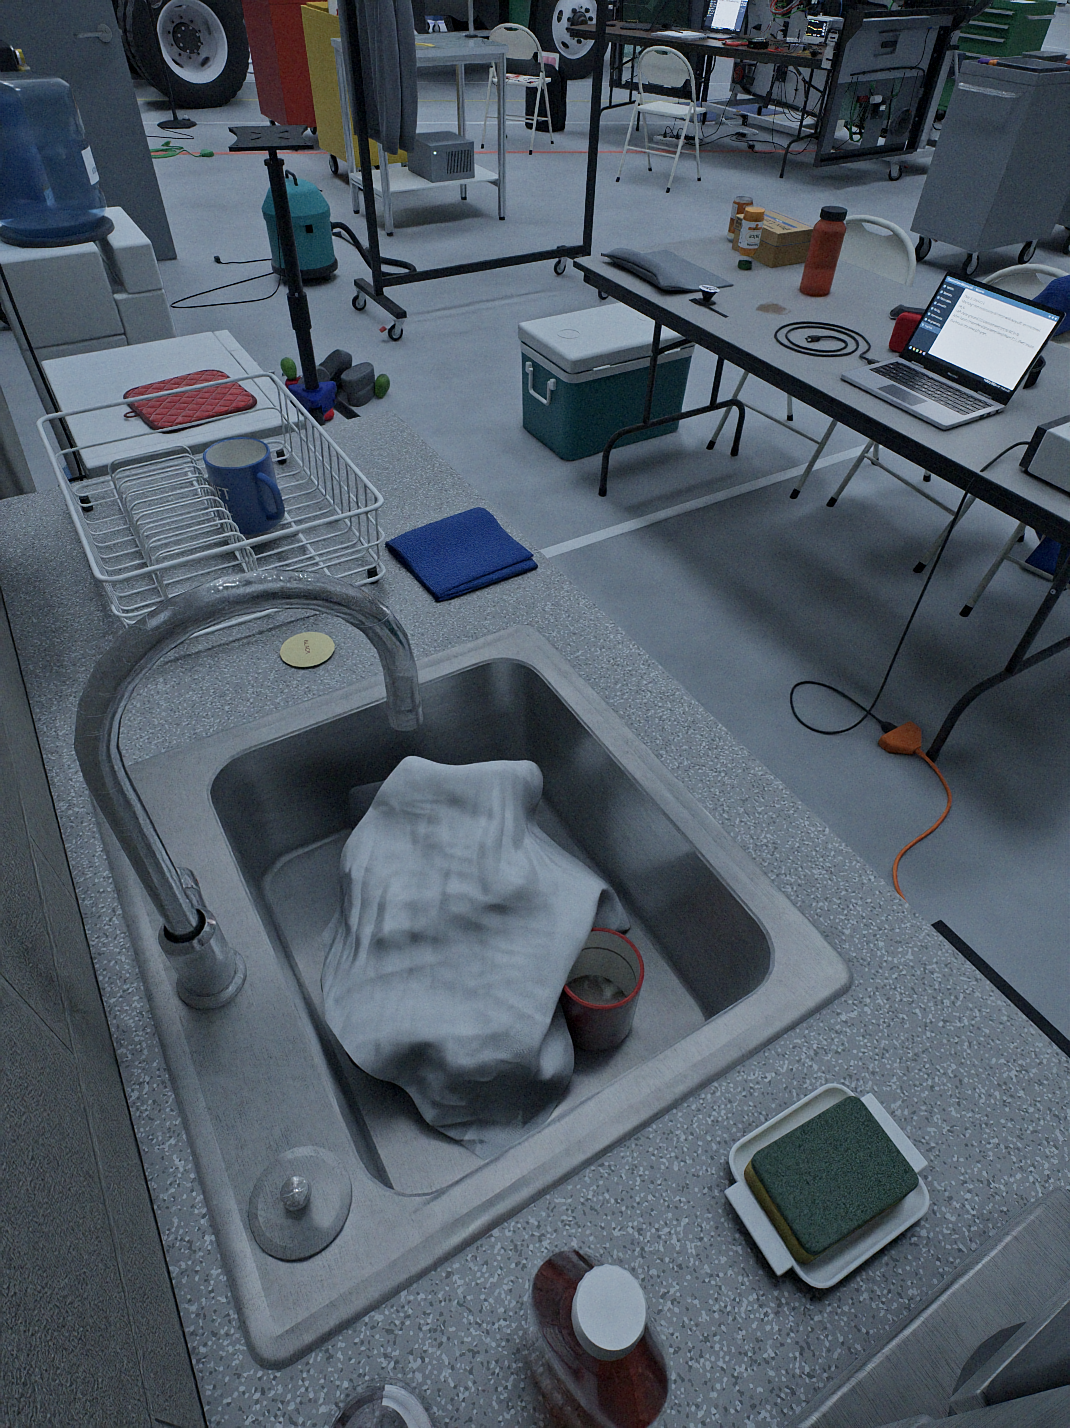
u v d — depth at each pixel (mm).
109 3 3903
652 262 2349
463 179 5180
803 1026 652
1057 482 1589
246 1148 578
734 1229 552
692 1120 600
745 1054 632
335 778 930
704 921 792
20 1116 390
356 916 795
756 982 720
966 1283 479
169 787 805
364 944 771
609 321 3086
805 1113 599
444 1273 531
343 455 1029
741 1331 513
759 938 720
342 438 1321
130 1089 607
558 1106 768
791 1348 508
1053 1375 202
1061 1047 1565
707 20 6553
